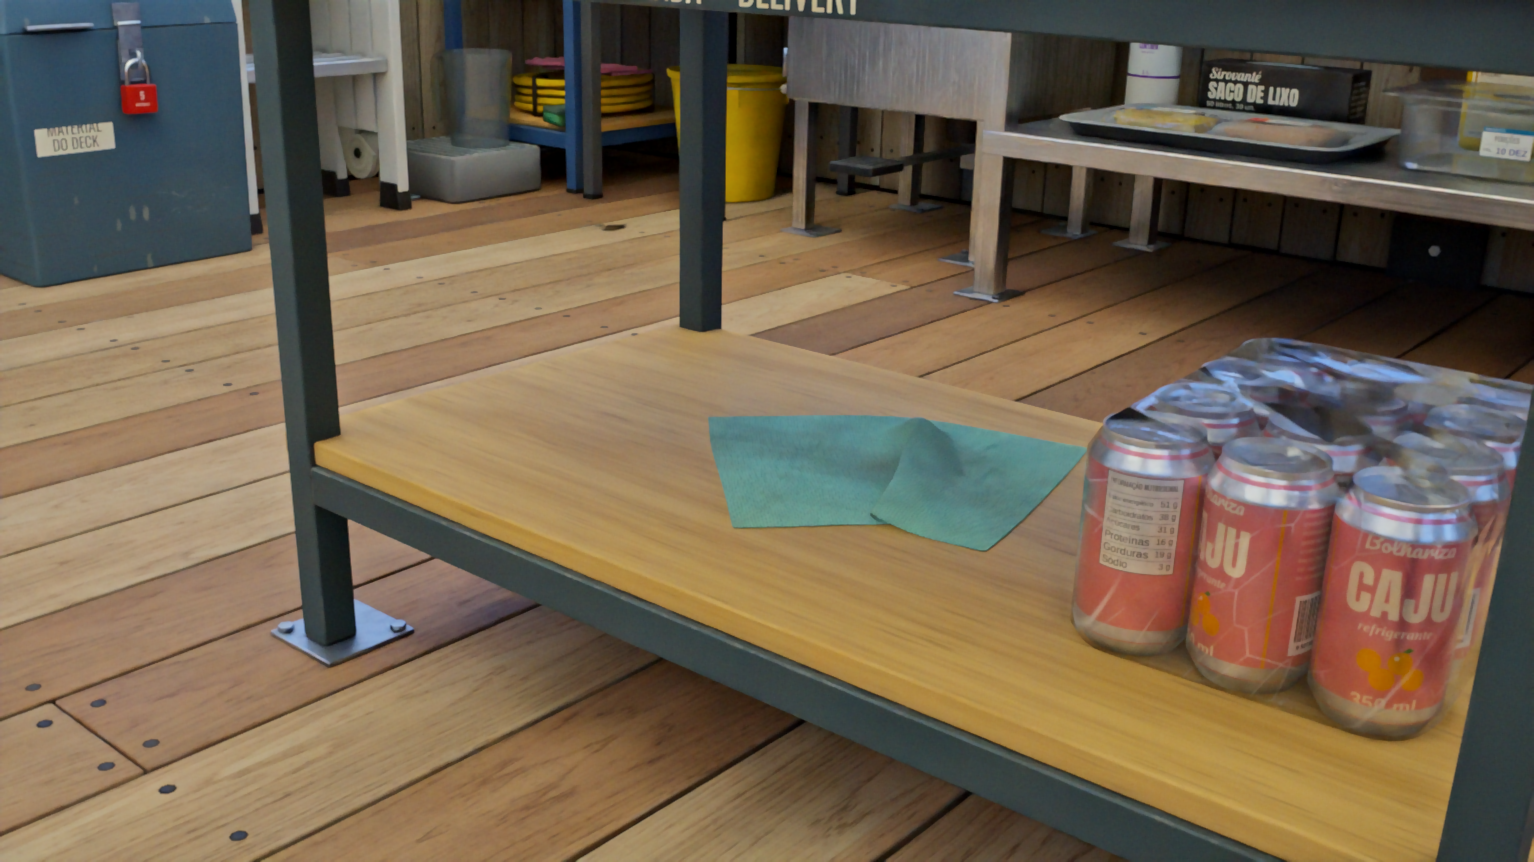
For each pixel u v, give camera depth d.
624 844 0.920
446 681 1.109
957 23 0.656
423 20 3.180
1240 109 2.358
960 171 2.980
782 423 1.155
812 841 0.927
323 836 0.919
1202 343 2.048
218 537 1.352
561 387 1.235
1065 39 2.504
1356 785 0.685
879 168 2.461
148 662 1.127
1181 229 2.705
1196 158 1.996
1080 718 0.740
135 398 1.727
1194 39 0.588
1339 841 0.642
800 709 0.825
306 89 1.023
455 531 0.998
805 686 0.818
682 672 1.130
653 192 3.058
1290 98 2.306
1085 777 0.717
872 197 3.056
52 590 1.239
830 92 2.564
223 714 1.056
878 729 0.791
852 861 0.908
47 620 1.187
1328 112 2.276
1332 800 0.673
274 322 2.054
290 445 1.109
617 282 2.312
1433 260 2.416
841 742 1.039
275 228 1.051
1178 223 2.706
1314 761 0.704
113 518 1.388
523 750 1.020
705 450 1.098
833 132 3.159
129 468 1.511
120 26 2.200
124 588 1.251
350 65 2.684
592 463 1.067
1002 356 1.964
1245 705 0.754
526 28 3.403
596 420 1.157
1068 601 0.867
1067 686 0.770
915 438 1.064
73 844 0.903
